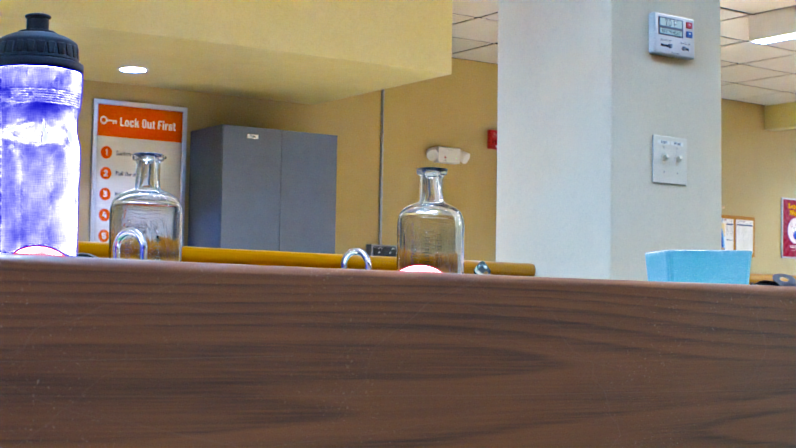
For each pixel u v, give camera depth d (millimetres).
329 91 9326
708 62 3590
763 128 12466
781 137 12597
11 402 770
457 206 10553
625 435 1020
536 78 3632
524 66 3674
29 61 1035
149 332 819
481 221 10670
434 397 928
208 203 9092
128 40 7678
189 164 9358
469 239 10601
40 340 781
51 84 1040
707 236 3559
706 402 1067
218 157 9009
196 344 835
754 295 1102
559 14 3569
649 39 3469
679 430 1050
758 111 12439
